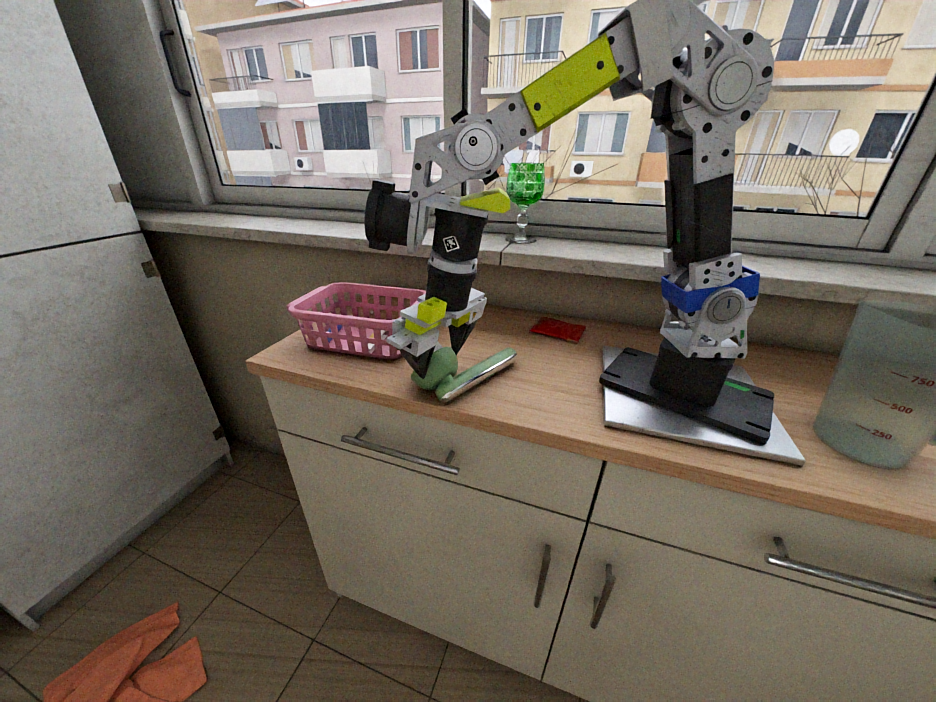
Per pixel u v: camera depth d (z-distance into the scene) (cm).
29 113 75.1
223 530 118.7
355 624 95.4
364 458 63.4
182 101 99.5
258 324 116.2
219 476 138.7
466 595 73.1
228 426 152.9
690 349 44.9
